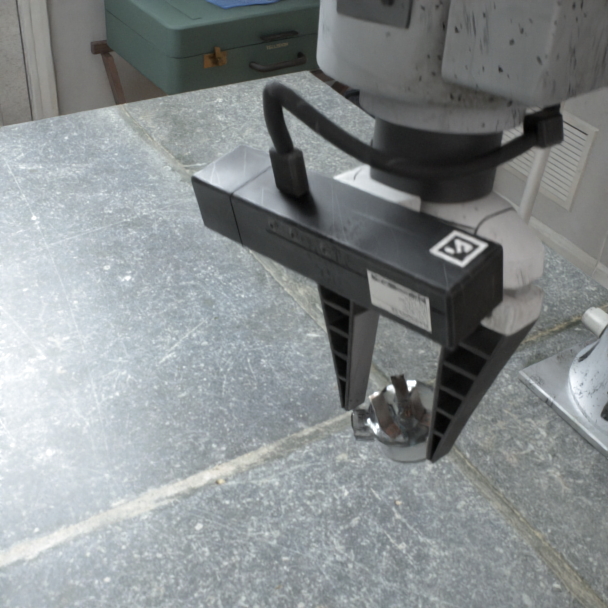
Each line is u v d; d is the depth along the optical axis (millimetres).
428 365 783
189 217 942
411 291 260
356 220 282
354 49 275
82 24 2108
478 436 717
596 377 730
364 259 268
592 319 784
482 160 295
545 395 752
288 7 1935
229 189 309
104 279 842
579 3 230
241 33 1885
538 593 601
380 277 267
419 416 380
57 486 639
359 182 314
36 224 906
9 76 2082
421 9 256
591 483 687
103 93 2257
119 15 1966
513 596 598
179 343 777
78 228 907
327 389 747
